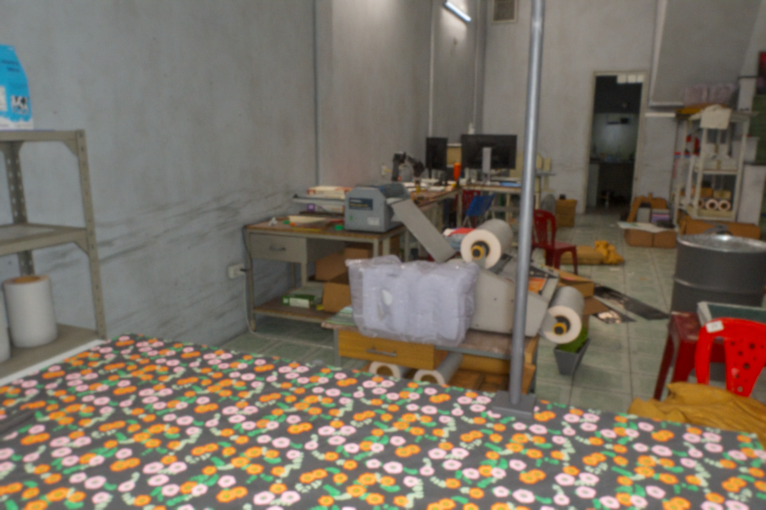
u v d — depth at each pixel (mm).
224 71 3315
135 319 2841
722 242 3183
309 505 623
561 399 2834
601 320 4025
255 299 3828
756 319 2368
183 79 3006
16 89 1757
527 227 777
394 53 5773
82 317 2542
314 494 643
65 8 2322
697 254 3006
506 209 6596
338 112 4727
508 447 741
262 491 647
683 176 8646
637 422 806
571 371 3092
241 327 3704
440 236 3612
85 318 2558
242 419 810
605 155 11199
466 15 8266
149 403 854
